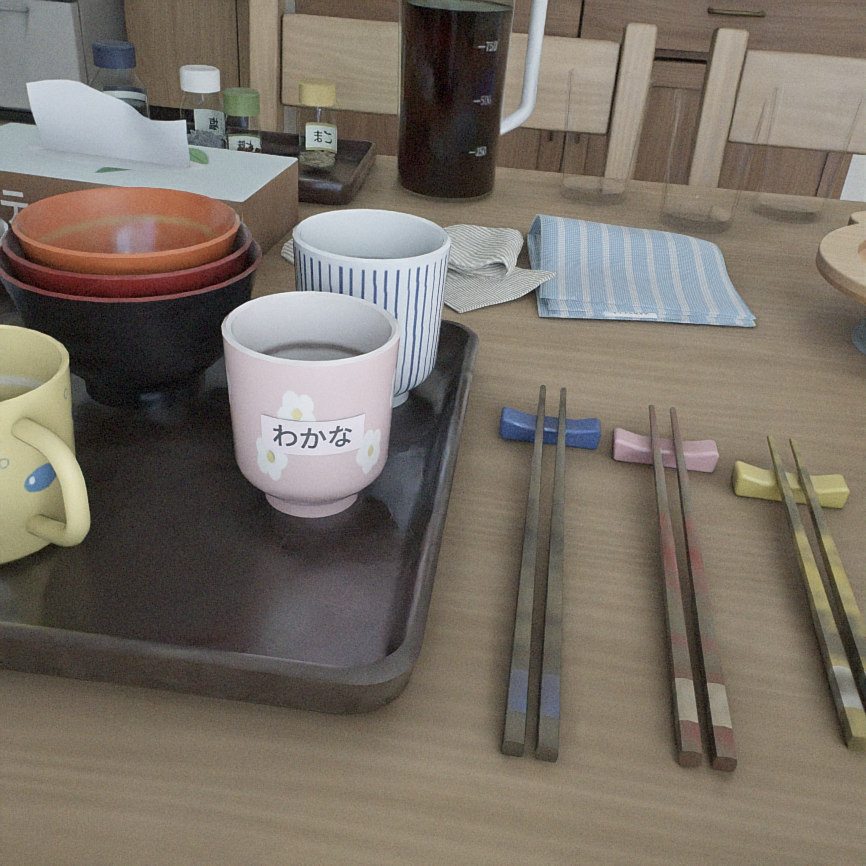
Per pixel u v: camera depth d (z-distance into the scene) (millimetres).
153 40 3976
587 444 490
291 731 319
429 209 834
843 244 626
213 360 478
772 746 327
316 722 323
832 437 520
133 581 370
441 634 364
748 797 308
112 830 283
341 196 816
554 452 488
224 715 323
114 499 416
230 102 823
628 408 535
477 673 348
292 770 305
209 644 343
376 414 388
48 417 357
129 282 423
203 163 719
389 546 400
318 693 313
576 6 2051
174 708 324
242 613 358
